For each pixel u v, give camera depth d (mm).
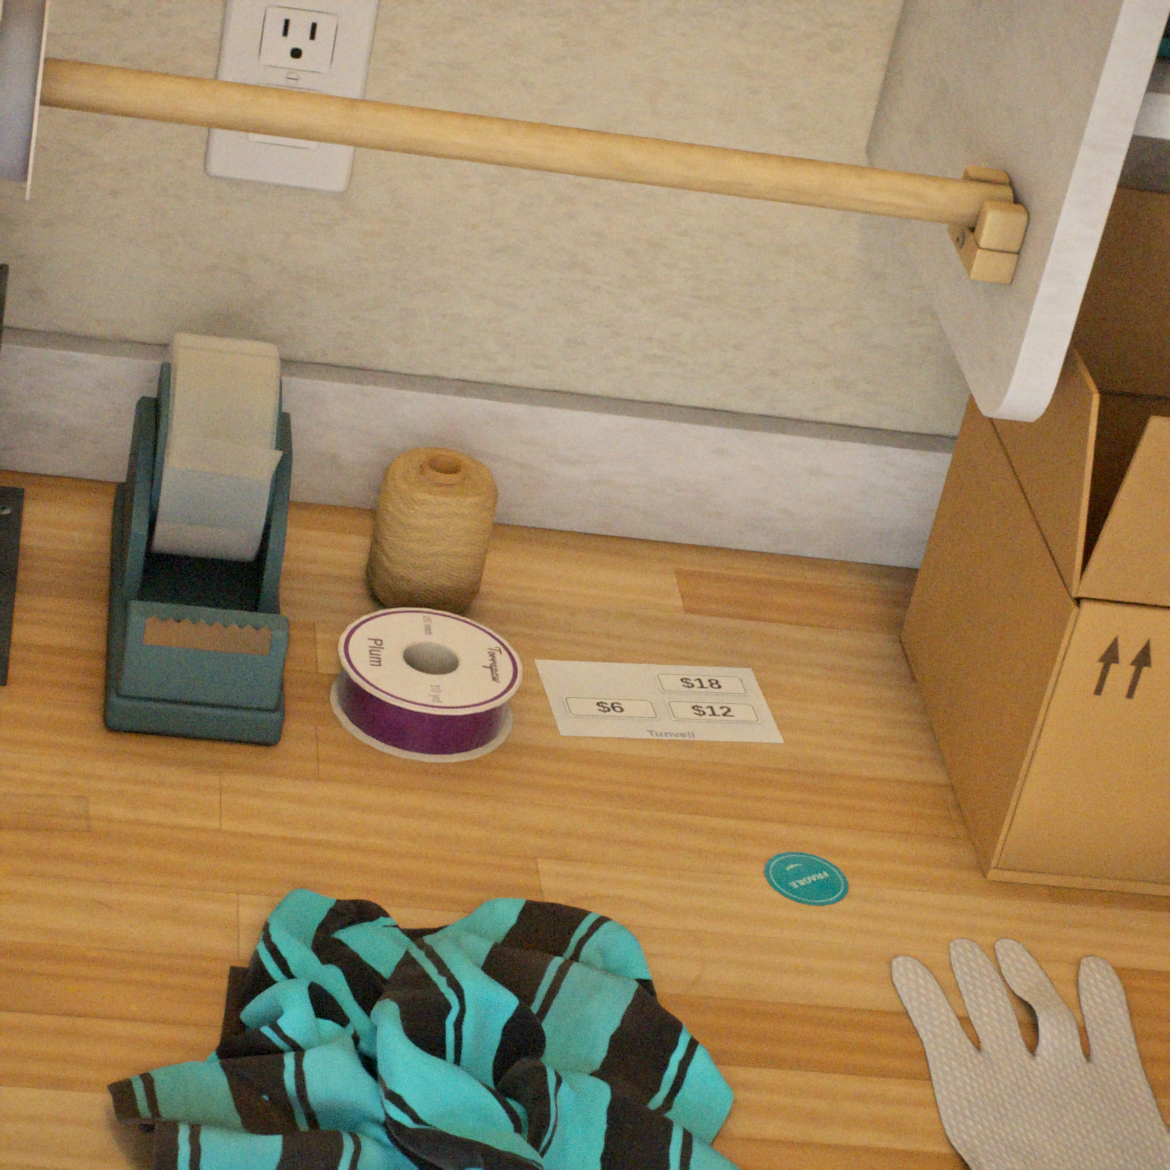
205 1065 1152
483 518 1449
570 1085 1176
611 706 1441
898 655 1531
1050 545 1338
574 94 1468
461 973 1183
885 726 1472
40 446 1514
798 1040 1256
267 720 1351
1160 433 1242
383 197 1486
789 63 1472
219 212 1481
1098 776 1353
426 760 1374
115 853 1276
